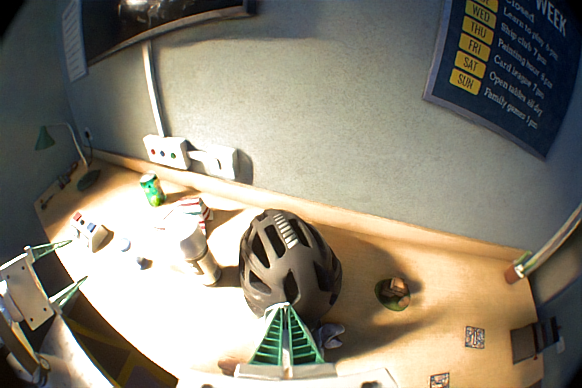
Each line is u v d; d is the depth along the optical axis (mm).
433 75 267
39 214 423
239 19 298
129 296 345
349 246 536
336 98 373
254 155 525
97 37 272
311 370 84
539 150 230
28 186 415
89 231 393
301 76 360
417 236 520
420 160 400
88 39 273
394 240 556
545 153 223
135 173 713
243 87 404
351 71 328
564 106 127
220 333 336
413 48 259
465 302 382
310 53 324
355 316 386
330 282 316
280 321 150
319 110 400
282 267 298
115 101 515
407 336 339
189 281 416
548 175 252
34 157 436
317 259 313
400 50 271
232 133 496
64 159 675
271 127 457
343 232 572
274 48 332
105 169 724
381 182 471
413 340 329
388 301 408
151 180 524
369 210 540
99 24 242
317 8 259
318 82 360
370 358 309
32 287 90
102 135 677
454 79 254
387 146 407
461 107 281
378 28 257
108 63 404
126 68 413
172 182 679
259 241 380
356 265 490
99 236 426
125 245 349
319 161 484
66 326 269
